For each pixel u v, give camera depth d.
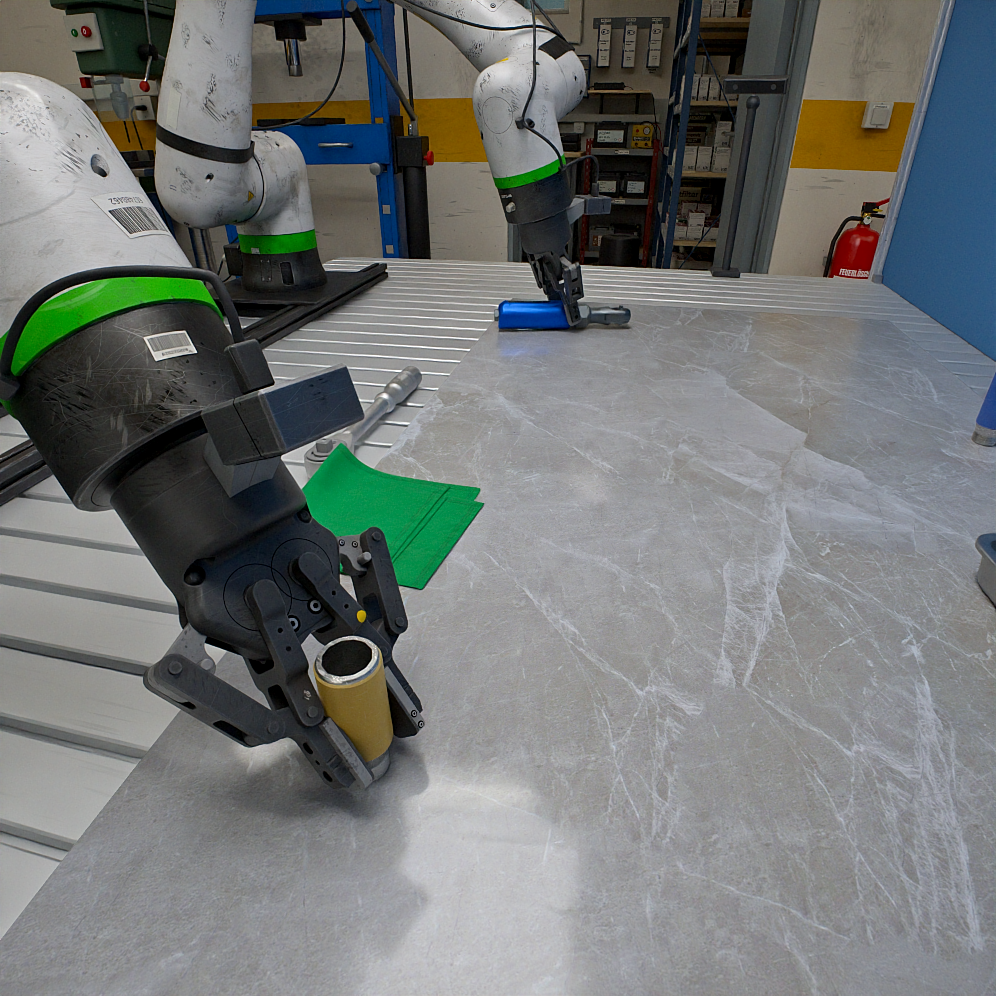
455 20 0.794
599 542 0.489
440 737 0.333
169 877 0.267
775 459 0.610
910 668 0.372
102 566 0.464
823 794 0.302
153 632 0.403
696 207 3.934
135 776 0.310
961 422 0.690
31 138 0.241
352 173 2.395
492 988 0.233
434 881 0.268
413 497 0.540
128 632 0.403
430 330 1.000
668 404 0.730
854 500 0.543
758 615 0.415
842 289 1.274
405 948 0.245
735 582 0.446
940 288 1.066
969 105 1.007
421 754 0.324
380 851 0.279
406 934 0.249
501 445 0.637
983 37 0.972
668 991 0.231
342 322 1.049
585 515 0.523
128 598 0.435
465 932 0.250
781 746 0.326
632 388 0.775
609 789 0.306
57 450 0.246
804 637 0.397
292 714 0.272
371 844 0.282
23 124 0.240
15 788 0.304
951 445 0.638
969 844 0.277
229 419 0.219
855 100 1.975
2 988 0.228
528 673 0.372
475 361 0.864
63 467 0.248
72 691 0.359
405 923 0.253
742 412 0.711
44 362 0.237
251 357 0.222
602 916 0.255
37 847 0.290
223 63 0.774
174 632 0.403
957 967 0.234
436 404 0.731
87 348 0.238
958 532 0.499
